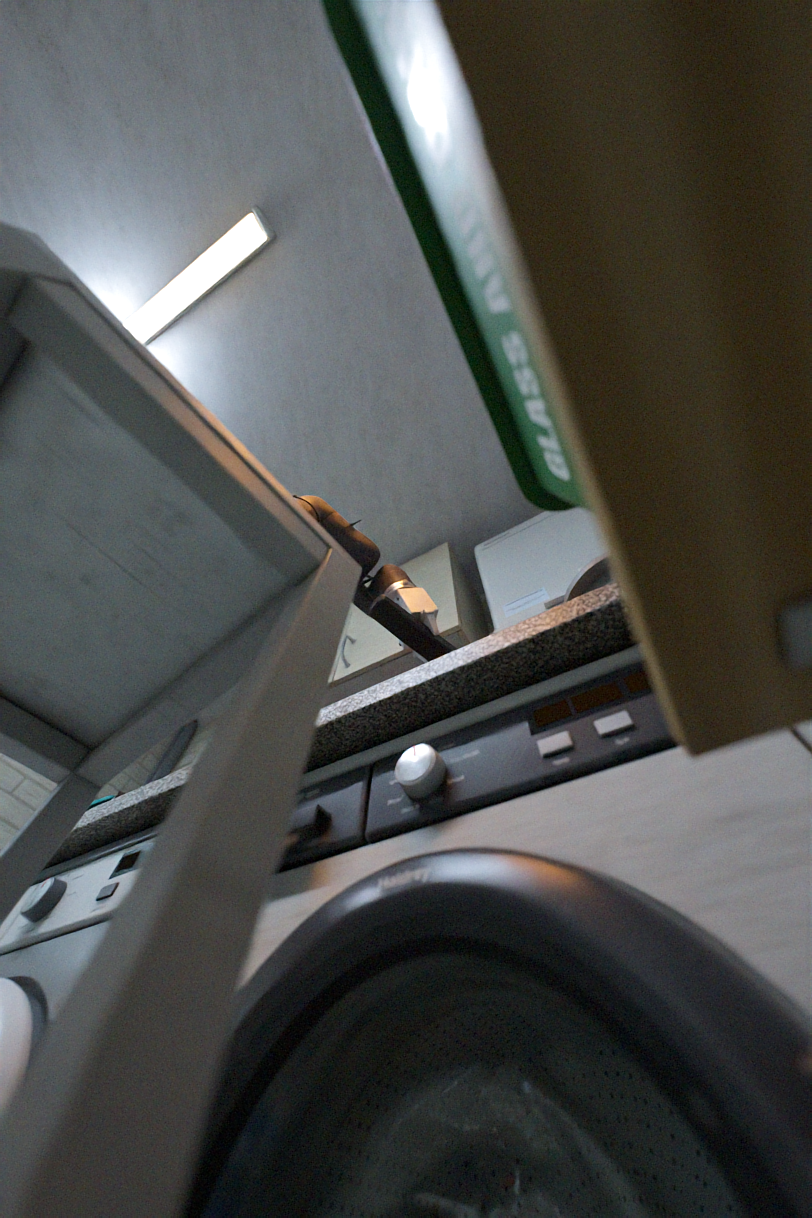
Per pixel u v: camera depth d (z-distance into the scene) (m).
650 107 0.083
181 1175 0.104
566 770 0.371
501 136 0.086
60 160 1.175
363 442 1.529
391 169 0.258
